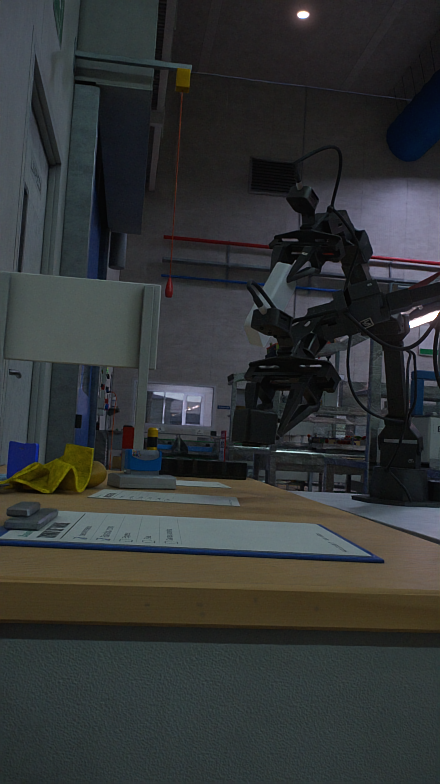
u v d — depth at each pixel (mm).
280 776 449
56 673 435
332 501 1571
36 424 3157
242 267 16294
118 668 440
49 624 436
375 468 1653
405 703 463
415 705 464
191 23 14761
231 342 16405
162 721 441
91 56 3512
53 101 2851
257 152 16799
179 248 16385
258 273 16605
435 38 14776
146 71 3633
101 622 431
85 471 1030
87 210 3563
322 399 7544
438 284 1047
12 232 2134
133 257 16223
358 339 4582
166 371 16152
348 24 14469
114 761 436
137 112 3883
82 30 3601
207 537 617
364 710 459
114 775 435
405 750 461
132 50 3630
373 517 1261
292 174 16879
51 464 1095
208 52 15818
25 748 429
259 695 451
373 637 463
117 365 1688
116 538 579
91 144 3588
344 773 455
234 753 446
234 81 16839
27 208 2691
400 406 1635
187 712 444
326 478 3190
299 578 476
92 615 430
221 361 16343
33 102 2624
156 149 13997
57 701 434
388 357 1627
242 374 6292
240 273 16545
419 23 14292
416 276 17143
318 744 454
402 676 464
